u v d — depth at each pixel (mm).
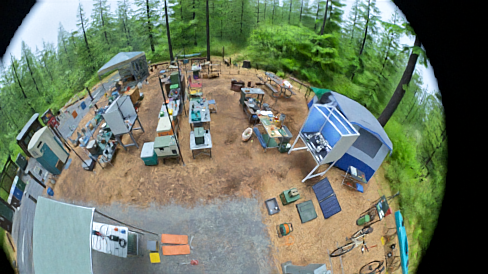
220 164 3555
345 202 2532
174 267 1922
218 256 2115
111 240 1566
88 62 9981
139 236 2270
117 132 3242
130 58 5975
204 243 2293
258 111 3867
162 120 3566
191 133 3674
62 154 3254
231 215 2683
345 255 1563
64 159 3366
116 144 3728
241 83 6695
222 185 3159
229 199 2926
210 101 4952
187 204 2845
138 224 2449
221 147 3945
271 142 4059
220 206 2822
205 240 2334
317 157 2540
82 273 447
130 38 19630
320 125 2966
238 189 3084
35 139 1660
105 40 14446
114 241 1582
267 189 3056
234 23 13353
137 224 2446
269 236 2327
